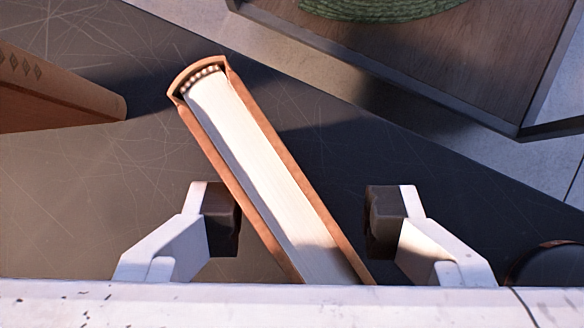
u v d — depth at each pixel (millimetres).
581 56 1084
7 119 278
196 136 120
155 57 332
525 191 328
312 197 119
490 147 1085
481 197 328
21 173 332
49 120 297
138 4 1098
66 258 331
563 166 1083
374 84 1090
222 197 126
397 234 125
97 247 331
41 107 254
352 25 916
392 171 329
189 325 82
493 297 88
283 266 119
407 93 1089
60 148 332
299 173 119
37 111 264
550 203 328
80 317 83
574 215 327
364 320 83
